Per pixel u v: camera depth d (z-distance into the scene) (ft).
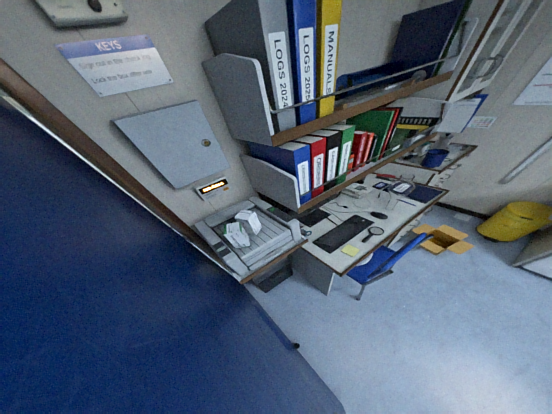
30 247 0.554
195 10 1.551
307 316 4.576
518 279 4.423
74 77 1.418
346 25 2.360
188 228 2.960
